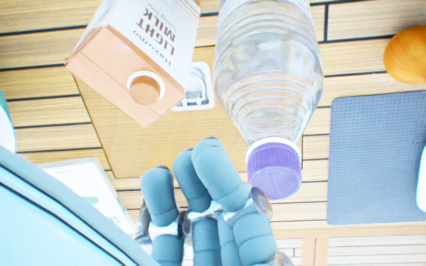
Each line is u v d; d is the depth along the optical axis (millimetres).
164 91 369
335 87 587
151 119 389
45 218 70
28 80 607
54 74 598
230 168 155
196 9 484
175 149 681
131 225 801
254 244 146
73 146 689
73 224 74
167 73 365
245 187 156
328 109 612
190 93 624
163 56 373
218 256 184
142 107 381
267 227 150
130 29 356
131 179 734
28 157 712
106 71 359
